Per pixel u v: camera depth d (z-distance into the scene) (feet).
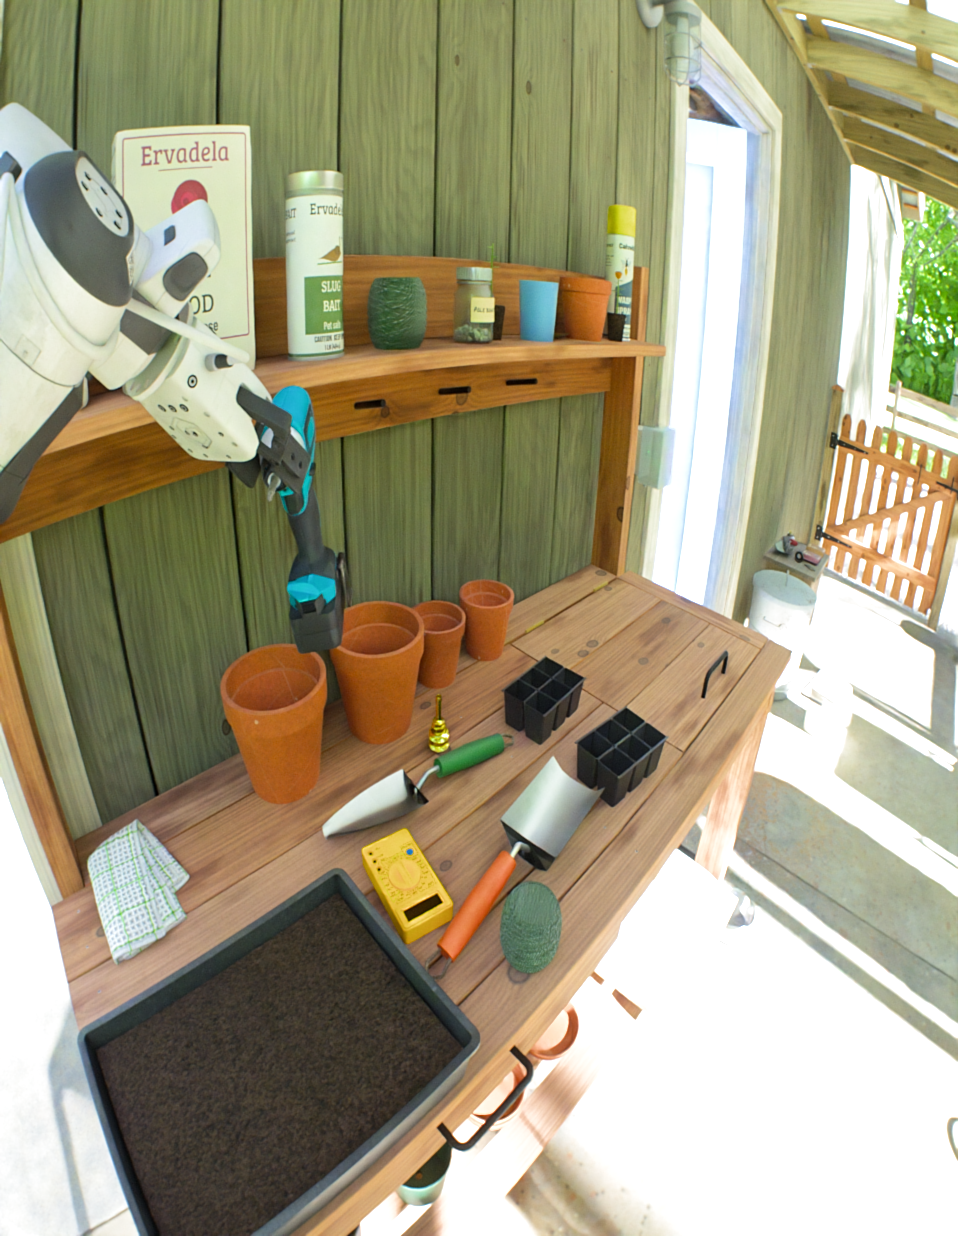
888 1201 2.892
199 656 2.707
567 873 2.384
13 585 1.885
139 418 1.655
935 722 8.138
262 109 2.115
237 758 2.889
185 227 1.099
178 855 2.340
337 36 2.215
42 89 1.424
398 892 2.199
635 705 3.358
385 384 2.913
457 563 3.895
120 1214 3.030
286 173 2.308
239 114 2.052
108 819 2.514
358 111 2.442
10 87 1.325
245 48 1.949
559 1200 3.527
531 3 2.911
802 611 8.165
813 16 4.936
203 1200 1.169
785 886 5.831
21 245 0.629
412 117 2.660
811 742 7.910
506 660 3.728
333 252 2.124
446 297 3.026
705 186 6.730
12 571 1.870
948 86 4.783
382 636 3.253
